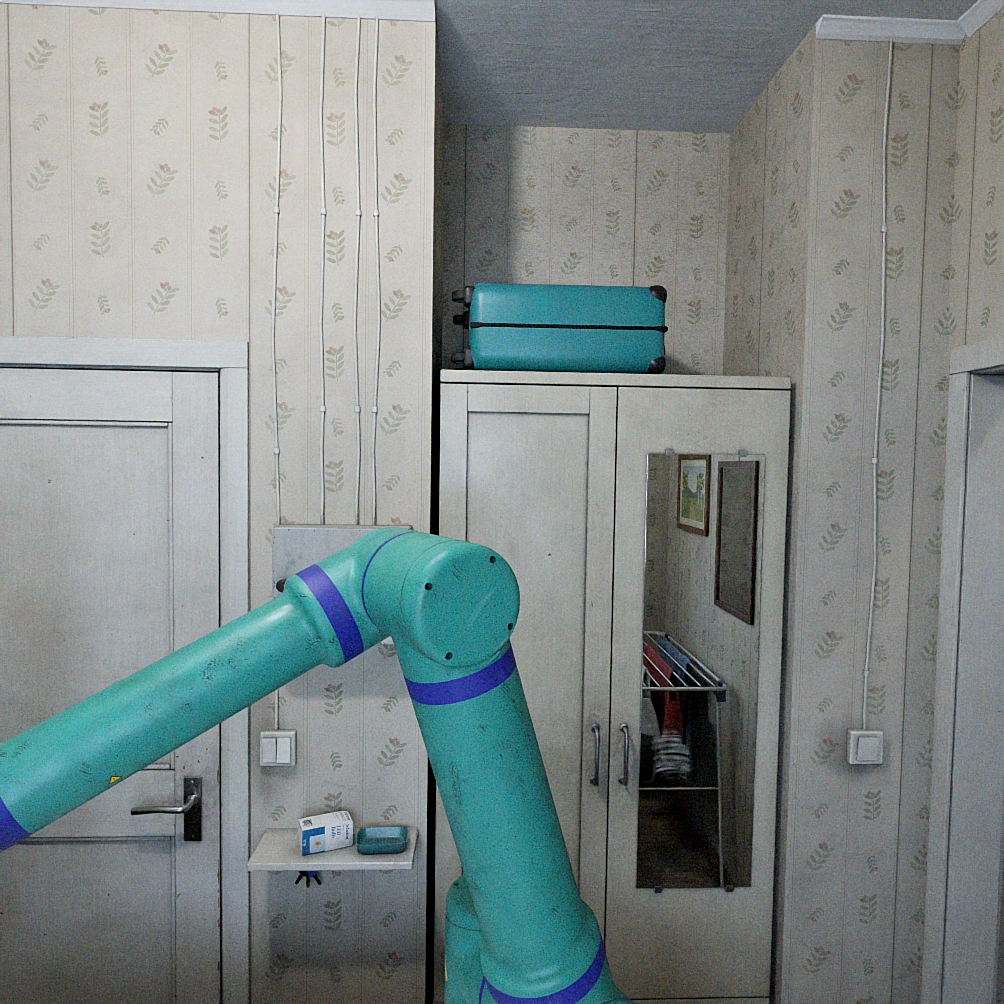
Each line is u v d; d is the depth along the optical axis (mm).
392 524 1733
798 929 1829
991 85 1630
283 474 1716
